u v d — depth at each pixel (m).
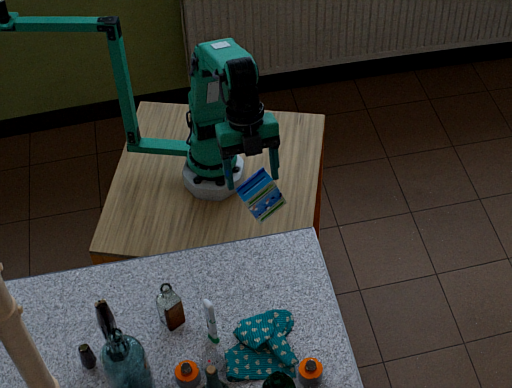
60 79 3.126
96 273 1.708
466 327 2.591
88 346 1.508
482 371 2.473
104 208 2.076
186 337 1.594
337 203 2.980
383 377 2.478
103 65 3.123
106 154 3.191
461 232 2.867
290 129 2.258
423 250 2.817
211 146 1.997
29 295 1.671
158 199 2.093
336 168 3.101
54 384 1.503
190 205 2.075
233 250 1.742
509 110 3.308
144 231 2.020
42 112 3.231
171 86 3.285
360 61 3.390
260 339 1.559
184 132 2.262
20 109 3.193
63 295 1.670
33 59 3.019
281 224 2.024
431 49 3.259
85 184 3.082
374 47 3.198
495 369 2.475
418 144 3.180
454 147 3.164
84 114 3.285
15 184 3.093
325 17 3.024
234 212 2.055
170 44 3.118
